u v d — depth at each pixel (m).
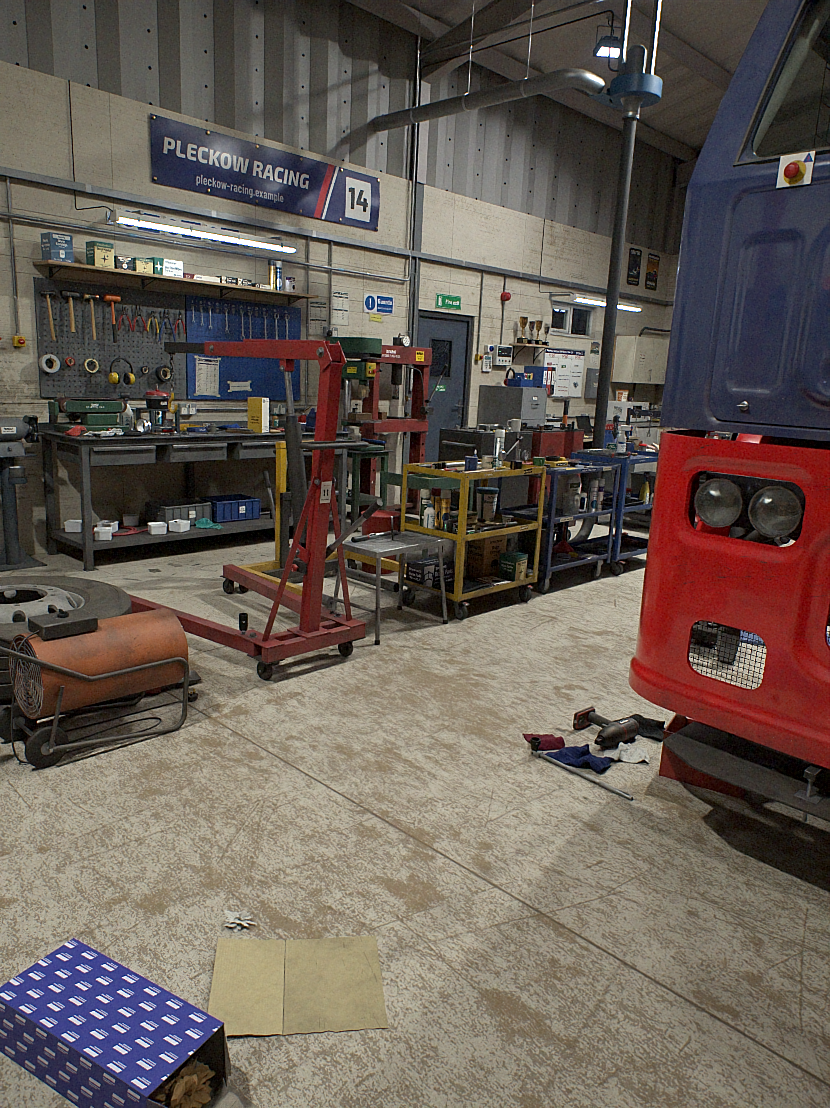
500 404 8.945
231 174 6.454
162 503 6.373
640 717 3.453
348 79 7.250
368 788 2.849
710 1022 1.889
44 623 2.887
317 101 7.016
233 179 6.476
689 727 2.707
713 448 2.398
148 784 2.807
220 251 6.472
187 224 5.794
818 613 2.251
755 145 2.400
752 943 2.162
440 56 7.537
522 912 2.235
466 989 1.948
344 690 3.700
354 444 3.629
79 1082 1.587
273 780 2.872
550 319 9.846
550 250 9.596
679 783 2.997
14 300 5.482
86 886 2.257
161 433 5.821
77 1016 1.654
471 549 5.345
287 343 3.701
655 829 2.682
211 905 2.202
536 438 6.651
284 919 2.160
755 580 2.350
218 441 6.062
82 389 5.914
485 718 3.474
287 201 6.866
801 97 10.060
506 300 9.097
